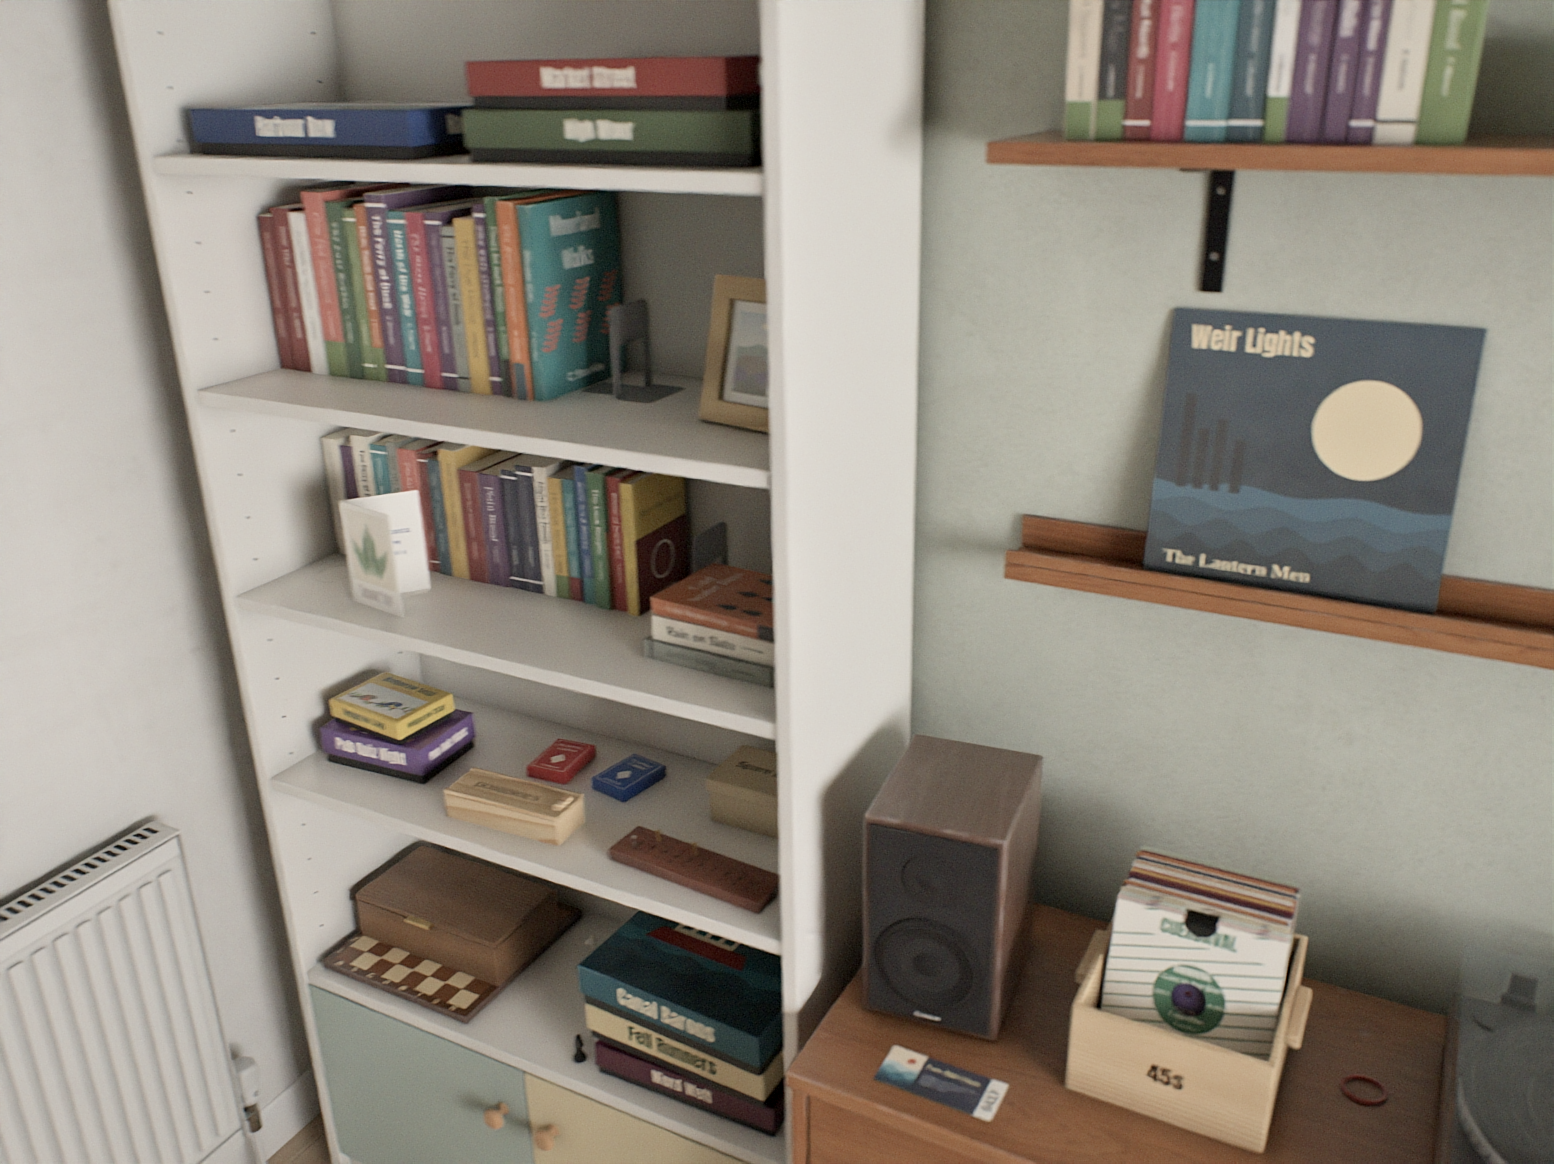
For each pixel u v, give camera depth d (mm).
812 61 1261
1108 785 1728
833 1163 1523
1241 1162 1367
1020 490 1645
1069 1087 1467
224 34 1708
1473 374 1351
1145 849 1568
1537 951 1535
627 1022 1830
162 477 1915
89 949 1831
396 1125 2136
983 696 1772
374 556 1779
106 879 1838
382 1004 2040
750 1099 1757
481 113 1427
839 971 1722
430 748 1950
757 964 1830
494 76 1420
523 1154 1995
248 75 1750
